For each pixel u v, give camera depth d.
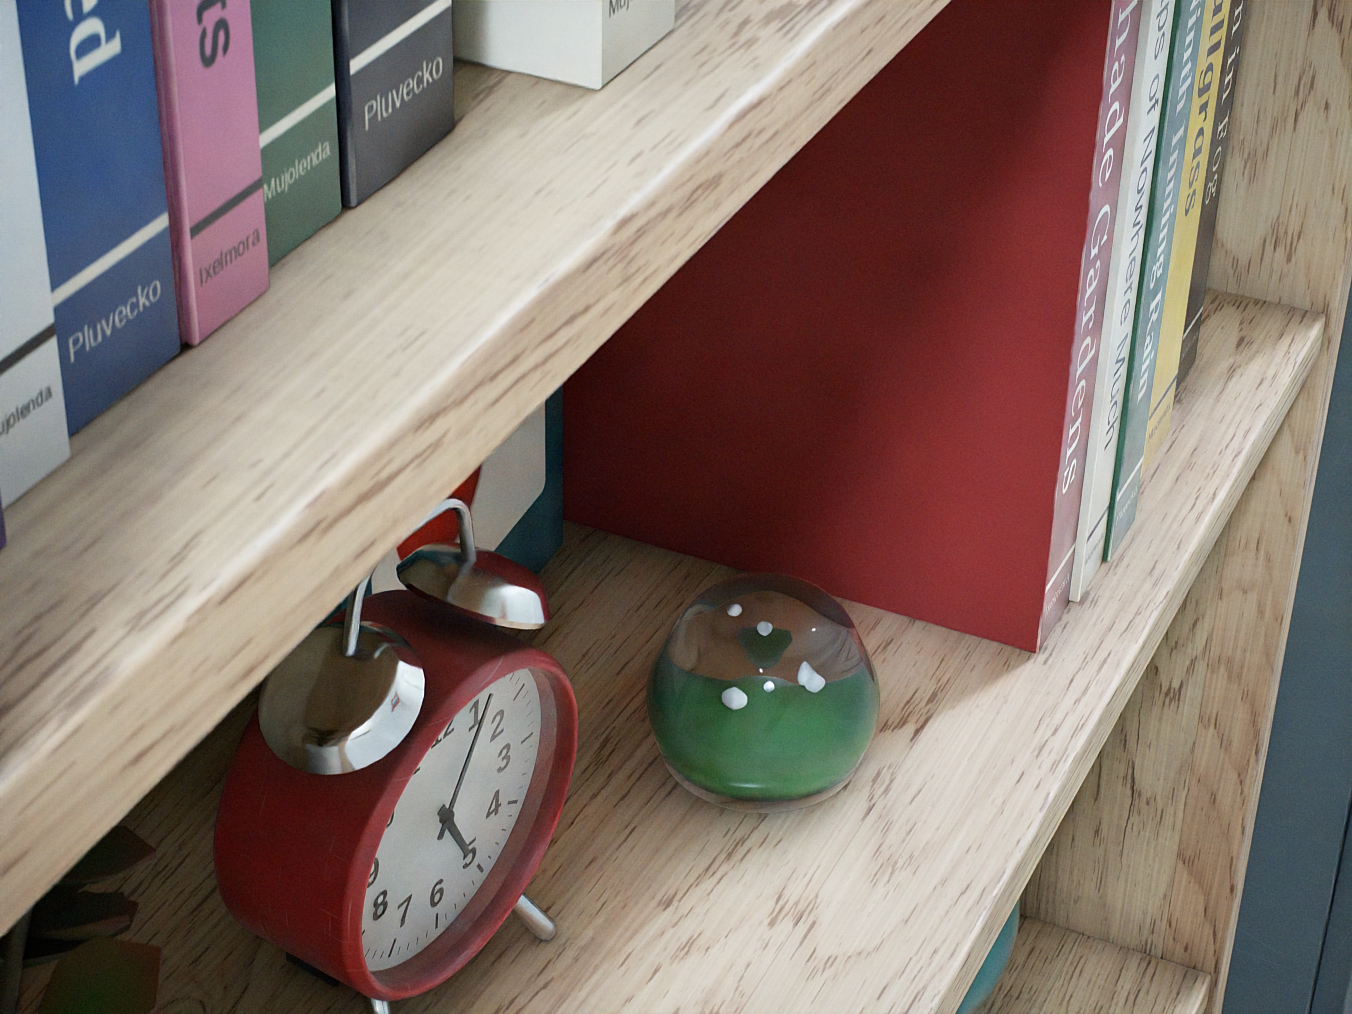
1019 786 0.814
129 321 0.350
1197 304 1.007
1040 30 0.762
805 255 0.834
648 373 0.883
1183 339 1.000
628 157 0.417
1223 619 1.159
